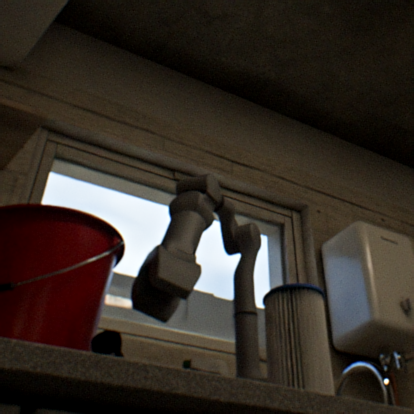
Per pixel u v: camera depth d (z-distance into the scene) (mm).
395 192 2660
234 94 2441
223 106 2356
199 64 2318
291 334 1088
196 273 1089
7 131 1547
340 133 2661
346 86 2471
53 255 1054
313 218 2239
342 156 2603
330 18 2230
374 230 2064
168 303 1084
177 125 2140
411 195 2719
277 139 2418
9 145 1581
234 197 2147
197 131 2180
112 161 1940
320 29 2260
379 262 1972
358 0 2187
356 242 2012
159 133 2065
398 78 2469
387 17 2252
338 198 2401
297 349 1073
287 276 2064
